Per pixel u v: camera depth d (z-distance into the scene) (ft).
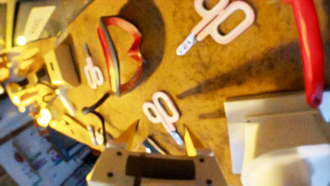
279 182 0.387
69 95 1.798
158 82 0.967
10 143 5.292
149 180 0.388
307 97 0.400
